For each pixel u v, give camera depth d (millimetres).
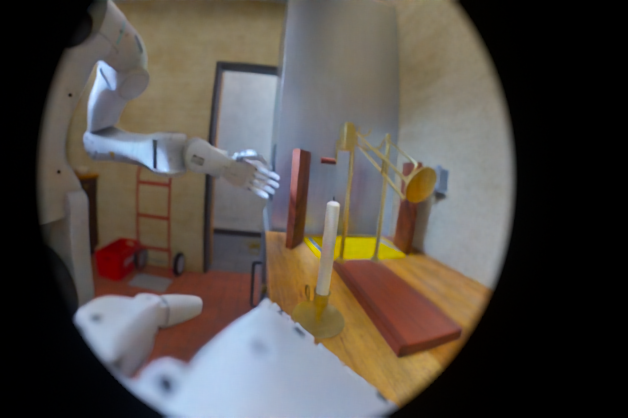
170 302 82
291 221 641
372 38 833
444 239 565
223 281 1942
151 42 1871
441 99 605
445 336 237
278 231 841
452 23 518
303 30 805
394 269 522
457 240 511
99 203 1911
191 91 1946
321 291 307
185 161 456
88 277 273
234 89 3189
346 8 815
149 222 1976
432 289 405
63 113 211
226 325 1351
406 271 507
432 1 594
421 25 676
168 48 1895
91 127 446
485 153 435
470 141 488
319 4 804
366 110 847
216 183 3245
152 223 1979
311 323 310
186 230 2015
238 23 1945
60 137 213
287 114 819
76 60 210
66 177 235
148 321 55
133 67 364
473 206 467
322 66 821
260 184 597
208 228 2079
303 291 412
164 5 1855
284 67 808
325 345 265
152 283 1665
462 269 475
